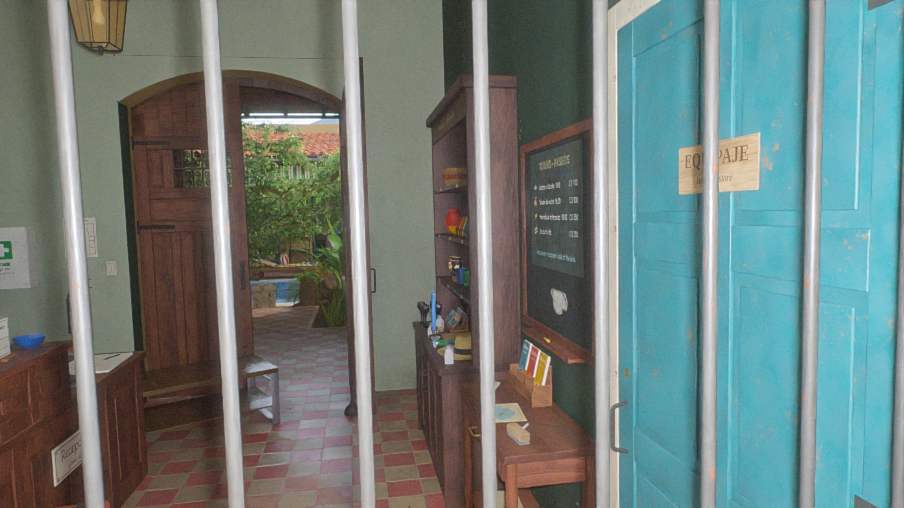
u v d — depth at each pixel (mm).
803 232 1026
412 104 5093
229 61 4815
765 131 1114
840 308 957
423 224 5184
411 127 5106
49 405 2474
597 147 531
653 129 1526
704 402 571
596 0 521
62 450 2599
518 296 2983
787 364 1080
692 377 1391
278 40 4868
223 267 481
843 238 942
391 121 5073
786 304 1077
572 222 2189
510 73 3008
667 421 1512
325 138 17012
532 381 2567
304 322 8658
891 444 871
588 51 2023
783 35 1059
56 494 2554
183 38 4744
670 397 1493
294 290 10595
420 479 3468
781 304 1089
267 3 4833
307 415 4628
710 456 572
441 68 5114
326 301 10798
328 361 6321
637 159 1634
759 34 1120
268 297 10426
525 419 2303
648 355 1598
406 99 5081
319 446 4001
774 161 1093
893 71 844
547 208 2465
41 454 2454
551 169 2397
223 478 3548
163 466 3742
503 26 3108
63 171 457
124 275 4794
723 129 1235
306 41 4907
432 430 3433
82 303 467
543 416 2336
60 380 2594
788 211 1074
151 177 4995
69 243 461
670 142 1447
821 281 990
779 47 1070
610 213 1794
